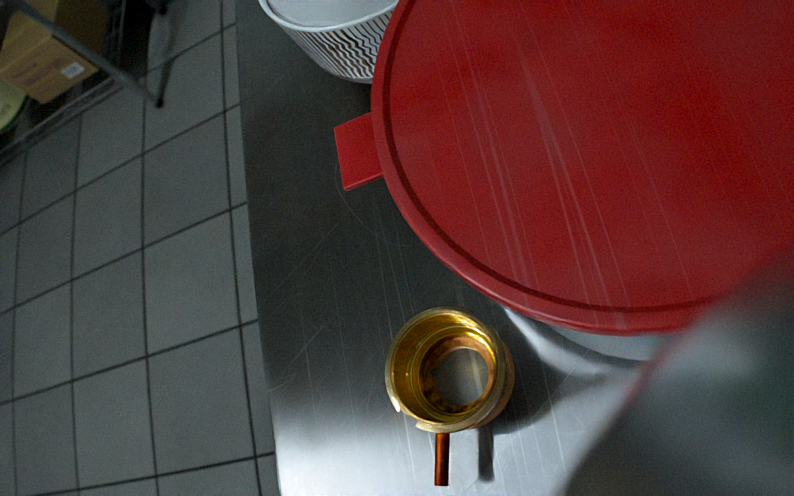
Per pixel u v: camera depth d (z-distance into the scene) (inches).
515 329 11.97
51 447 64.34
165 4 79.57
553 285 7.34
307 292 14.02
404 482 11.89
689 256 6.80
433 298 12.82
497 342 10.89
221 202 64.12
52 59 65.55
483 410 10.62
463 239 7.96
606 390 10.96
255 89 16.59
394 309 13.08
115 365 63.72
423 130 8.68
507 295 7.45
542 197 7.72
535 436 11.21
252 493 52.94
